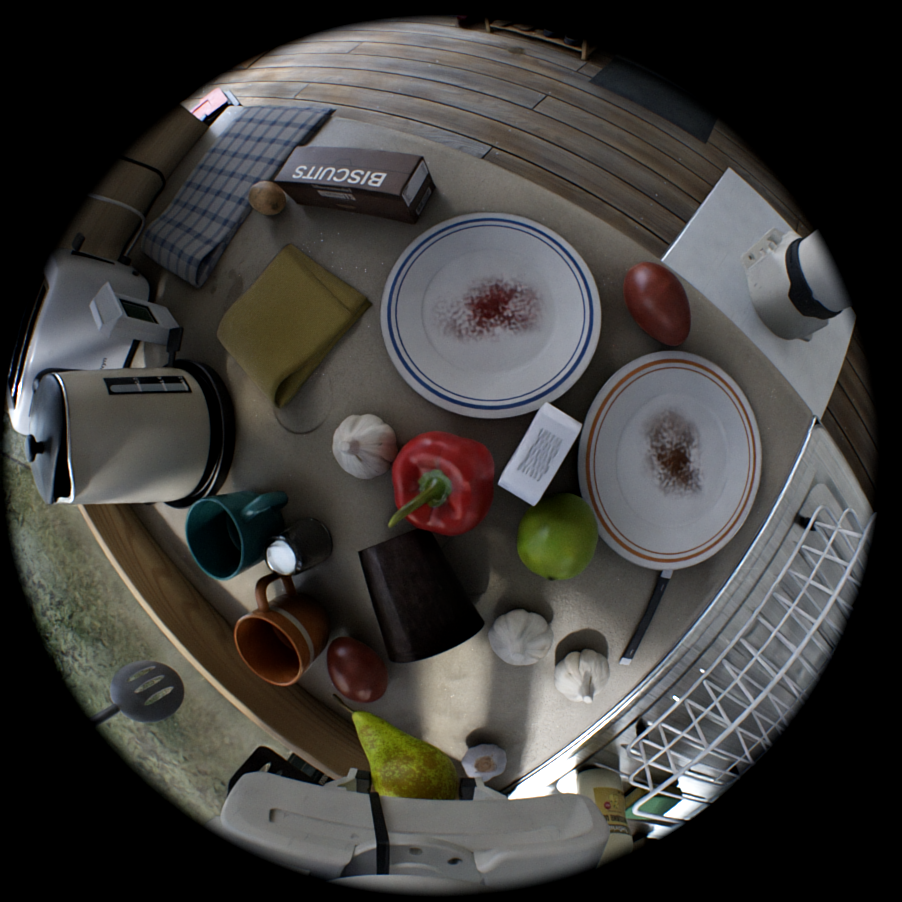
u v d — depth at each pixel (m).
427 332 0.355
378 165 0.299
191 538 0.332
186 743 1.639
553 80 1.046
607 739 0.345
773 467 0.302
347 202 0.342
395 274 0.347
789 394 0.292
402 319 0.352
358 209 0.356
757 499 0.307
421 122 1.175
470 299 0.347
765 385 0.299
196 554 0.331
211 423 0.377
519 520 0.355
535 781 0.364
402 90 1.169
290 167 0.316
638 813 0.224
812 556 0.294
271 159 0.375
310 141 0.373
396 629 0.297
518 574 0.358
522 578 0.357
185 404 0.343
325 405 0.383
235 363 0.402
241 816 0.103
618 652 0.343
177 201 0.413
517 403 0.334
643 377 0.315
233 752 1.749
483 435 0.357
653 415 0.323
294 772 0.264
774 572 0.307
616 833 0.230
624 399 0.321
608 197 1.072
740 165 0.921
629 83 0.969
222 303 0.403
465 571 0.367
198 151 0.411
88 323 0.325
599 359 0.334
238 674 0.364
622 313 0.326
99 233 0.376
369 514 0.381
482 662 0.369
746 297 0.438
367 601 0.387
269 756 0.265
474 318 0.347
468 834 0.123
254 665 0.330
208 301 0.407
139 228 0.439
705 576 0.323
